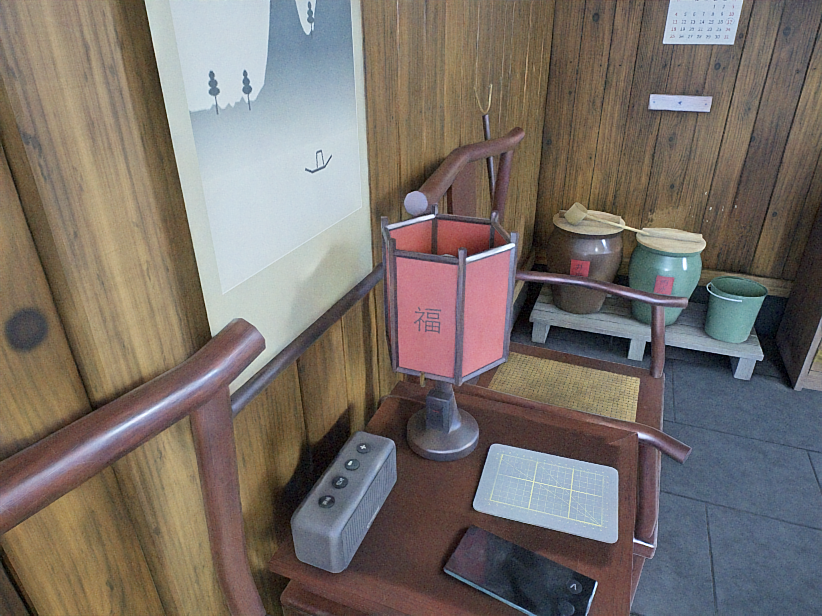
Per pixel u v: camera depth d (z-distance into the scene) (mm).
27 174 376
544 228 2726
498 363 721
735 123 2232
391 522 689
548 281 1418
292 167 614
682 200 2435
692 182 2389
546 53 2283
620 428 890
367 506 655
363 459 685
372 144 901
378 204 962
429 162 1169
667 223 2501
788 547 1506
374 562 637
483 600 593
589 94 2389
